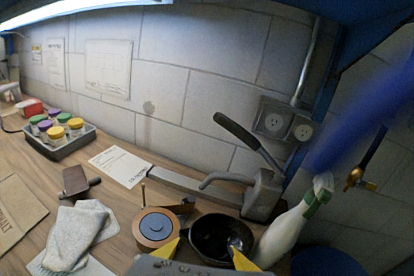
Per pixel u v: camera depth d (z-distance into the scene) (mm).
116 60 556
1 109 651
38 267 204
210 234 381
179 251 344
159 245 300
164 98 566
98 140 645
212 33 430
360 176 338
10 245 203
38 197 341
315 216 569
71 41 591
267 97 438
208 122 552
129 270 85
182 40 464
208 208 476
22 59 802
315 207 218
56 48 633
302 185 535
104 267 265
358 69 335
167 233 329
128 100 613
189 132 591
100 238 316
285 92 437
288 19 351
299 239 647
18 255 200
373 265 577
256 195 419
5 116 605
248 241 345
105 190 445
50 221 302
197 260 332
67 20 549
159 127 624
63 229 277
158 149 671
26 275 179
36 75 795
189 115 563
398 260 505
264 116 427
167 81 536
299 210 270
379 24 160
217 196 493
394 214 436
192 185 514
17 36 732
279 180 412
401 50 257
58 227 275
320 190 209
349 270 506
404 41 243
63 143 511
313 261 623
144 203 399
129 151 631
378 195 440
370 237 518
